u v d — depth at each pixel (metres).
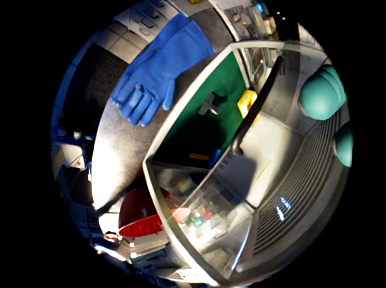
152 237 0.433
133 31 0.290
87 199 0.599
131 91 0.136
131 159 0.216
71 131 0.333
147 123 0.193
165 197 0.241
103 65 0.348
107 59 0.342
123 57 0.438
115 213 0.236
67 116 0.251
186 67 0.175
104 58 0.314
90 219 0.621
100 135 0.134
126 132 0.178
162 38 0.111
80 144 0.327
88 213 0.596
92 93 0.403
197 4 0.122
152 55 0.126
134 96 0.143
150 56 0.124
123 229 0.154
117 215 0.254
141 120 0.183
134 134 0.193
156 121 0.216
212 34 0.156
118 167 0.196
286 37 0.200
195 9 0.145
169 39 0.119
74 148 0.272
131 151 0.206
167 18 0.187
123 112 0.145
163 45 0.124
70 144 0.238
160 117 0.217
